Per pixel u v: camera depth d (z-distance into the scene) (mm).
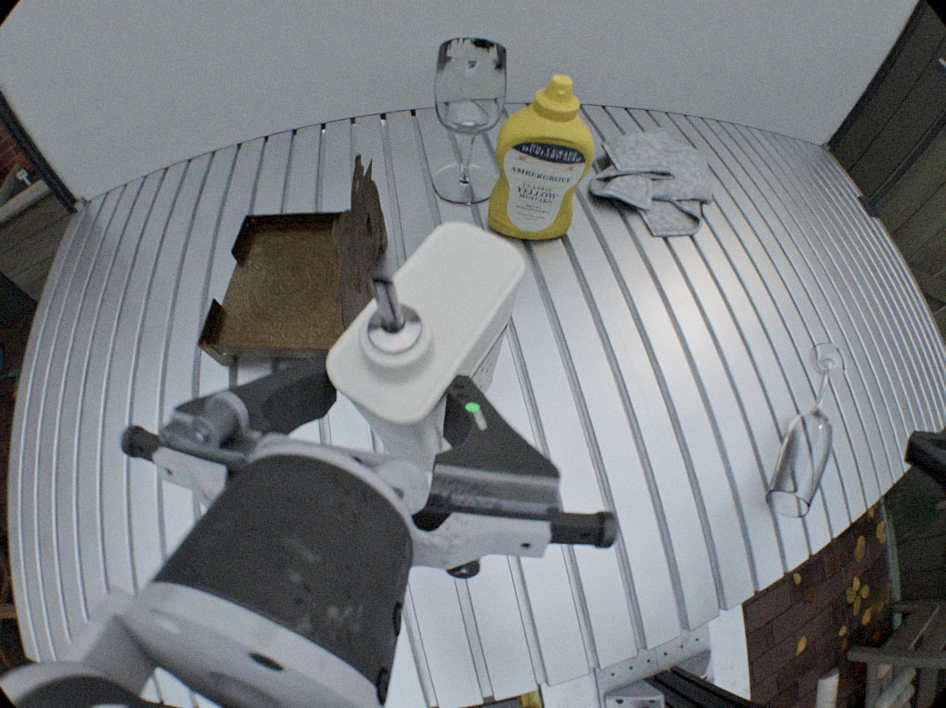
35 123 274
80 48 233
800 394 382
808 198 557
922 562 716
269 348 313
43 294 375
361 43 416
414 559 100
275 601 51
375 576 72
